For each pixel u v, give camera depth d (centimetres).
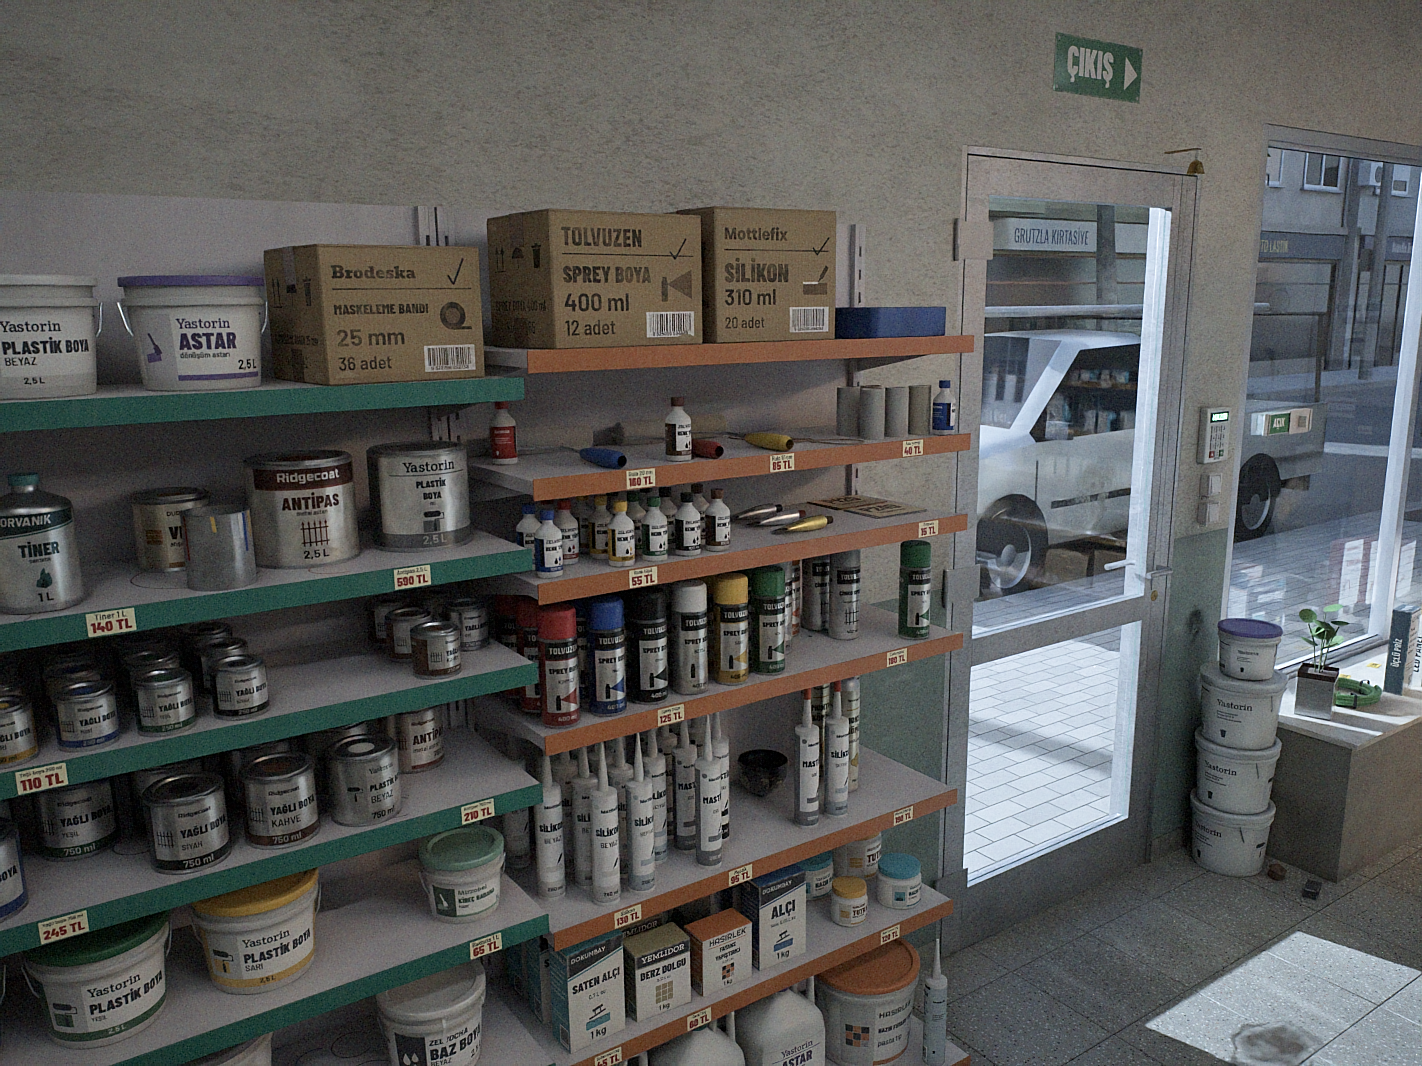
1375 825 362.6
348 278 158.1
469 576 170.6
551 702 186.1
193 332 150.1
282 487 162.2
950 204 267.3
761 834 226.0
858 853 258.4
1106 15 287.7
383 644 189.7
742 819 232.6
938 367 274.1
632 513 197.3
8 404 132.9
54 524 141.9
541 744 184.6
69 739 145.6
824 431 237.6
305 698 165.4
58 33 161.1
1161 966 310.4
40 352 140.5
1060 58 280.4
